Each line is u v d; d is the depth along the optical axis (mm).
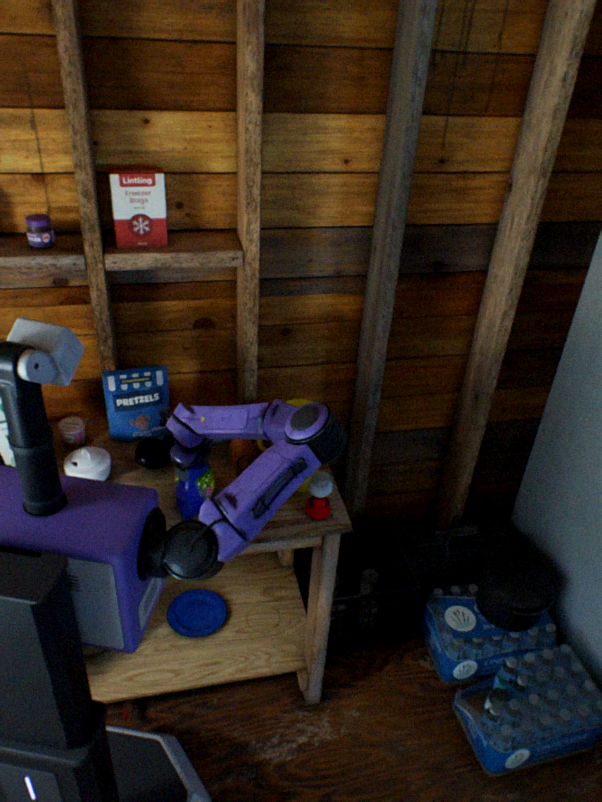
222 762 1980
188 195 1834
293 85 1737
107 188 1776
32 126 1653
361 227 2003
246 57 1541
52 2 1400
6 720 1126
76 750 1150
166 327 2041
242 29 1555
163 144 1746
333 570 1798
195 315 2040
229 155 1799
